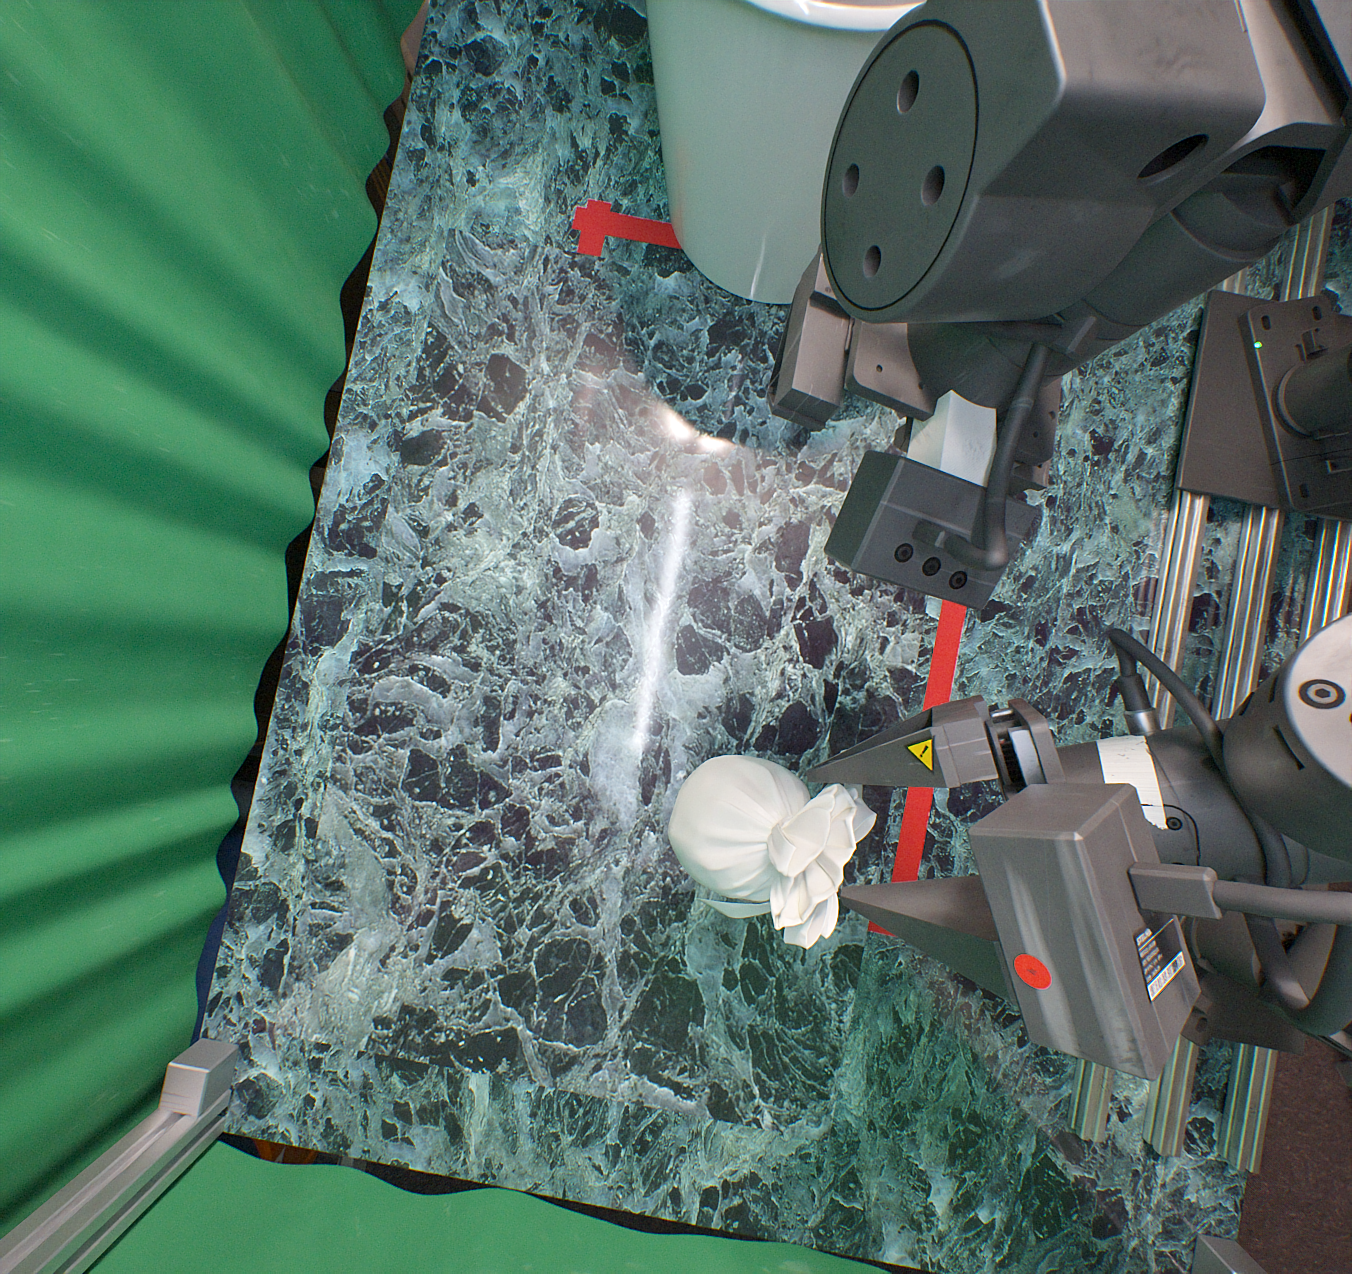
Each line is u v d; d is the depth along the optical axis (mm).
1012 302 151
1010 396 225
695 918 529
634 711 536
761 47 319
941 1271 521
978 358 212
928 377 231
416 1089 524
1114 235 138
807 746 535
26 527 323
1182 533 525
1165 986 159
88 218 326
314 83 469
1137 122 110
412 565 539
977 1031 528
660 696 536
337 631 538
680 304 549
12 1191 387
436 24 559
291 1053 525
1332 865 191
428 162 555
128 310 346
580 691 536
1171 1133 509
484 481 543
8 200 287
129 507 386
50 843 377
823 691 537
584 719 535
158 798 457
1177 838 204
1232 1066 525
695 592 540
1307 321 516
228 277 411
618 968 527
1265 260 555
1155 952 160
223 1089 513
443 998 526
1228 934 463
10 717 340
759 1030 526
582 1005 526
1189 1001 166
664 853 531
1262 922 189
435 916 528
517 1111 524
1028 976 167
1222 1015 494
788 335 261
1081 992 156
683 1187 522
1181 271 161
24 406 305
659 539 541
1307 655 151
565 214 553
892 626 539
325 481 543
